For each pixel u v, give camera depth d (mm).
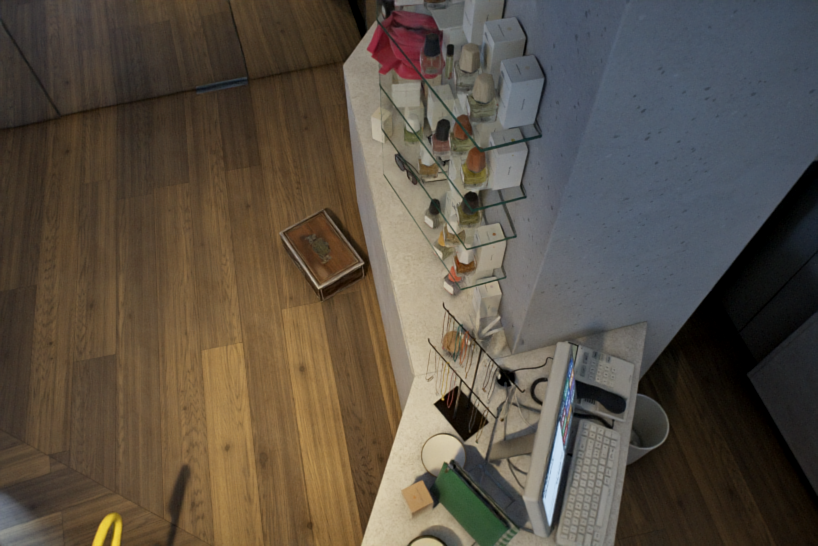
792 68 1132
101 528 1792
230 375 2927
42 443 2795
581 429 1778
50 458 2761
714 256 1702
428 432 1813
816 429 2443
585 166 1221
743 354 2902
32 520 2634
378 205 2218
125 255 3275
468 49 1334
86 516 2635
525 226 1567
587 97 1101
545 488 1385
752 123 1240
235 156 3585
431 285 2052
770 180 1441
